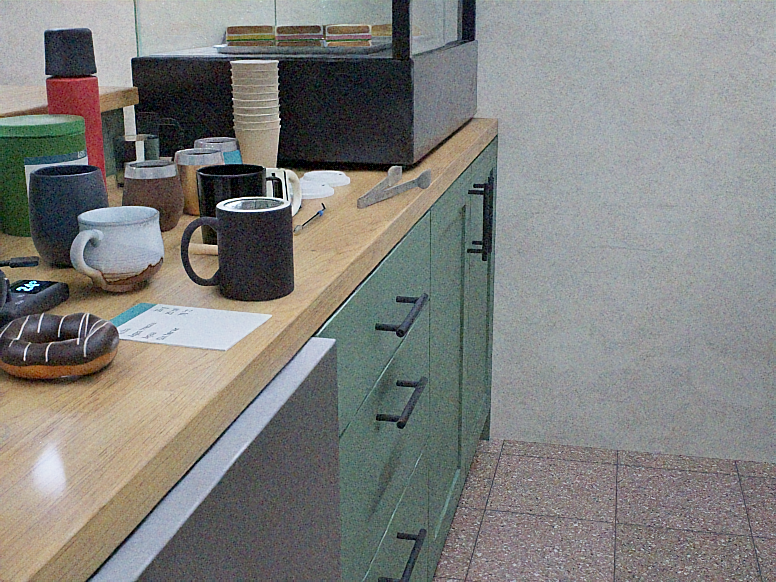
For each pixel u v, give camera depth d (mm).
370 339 1306
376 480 1392
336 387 1062
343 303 1173
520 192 2586
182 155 1408
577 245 2592
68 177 1125
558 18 2442
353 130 1762
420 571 1797
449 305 1989
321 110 1764
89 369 816
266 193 1219
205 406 776
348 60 1729
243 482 800
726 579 2111
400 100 1728
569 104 2495
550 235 2600
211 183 1176
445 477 2077
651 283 2576
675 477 2564
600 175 2528
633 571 2146
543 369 2709
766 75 2371
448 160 1901
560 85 2487
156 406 770
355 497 1277
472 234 2196
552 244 2606
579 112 2495
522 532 2308
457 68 2165
